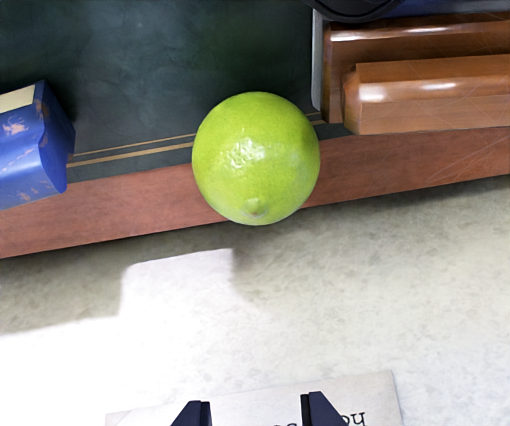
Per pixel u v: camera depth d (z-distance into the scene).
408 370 0.411
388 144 0.431
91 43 0.382
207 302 0.458
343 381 0.410
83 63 0.388
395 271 0.452
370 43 0.363
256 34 0.384
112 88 0.398
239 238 0.485
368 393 0.403
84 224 0.454
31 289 0.484
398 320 0.431
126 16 0.374
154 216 0.454
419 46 0.365
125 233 0.460
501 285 0.435
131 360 0.440
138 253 0.490
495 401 0.392
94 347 0.450
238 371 0.426
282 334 0.436
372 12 0.352
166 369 0.433
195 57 0.390
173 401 0.420
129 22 0.376
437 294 0.438
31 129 0.374
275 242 0.479
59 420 0.423
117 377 0.435
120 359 0.442
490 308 0.427
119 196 0.443
